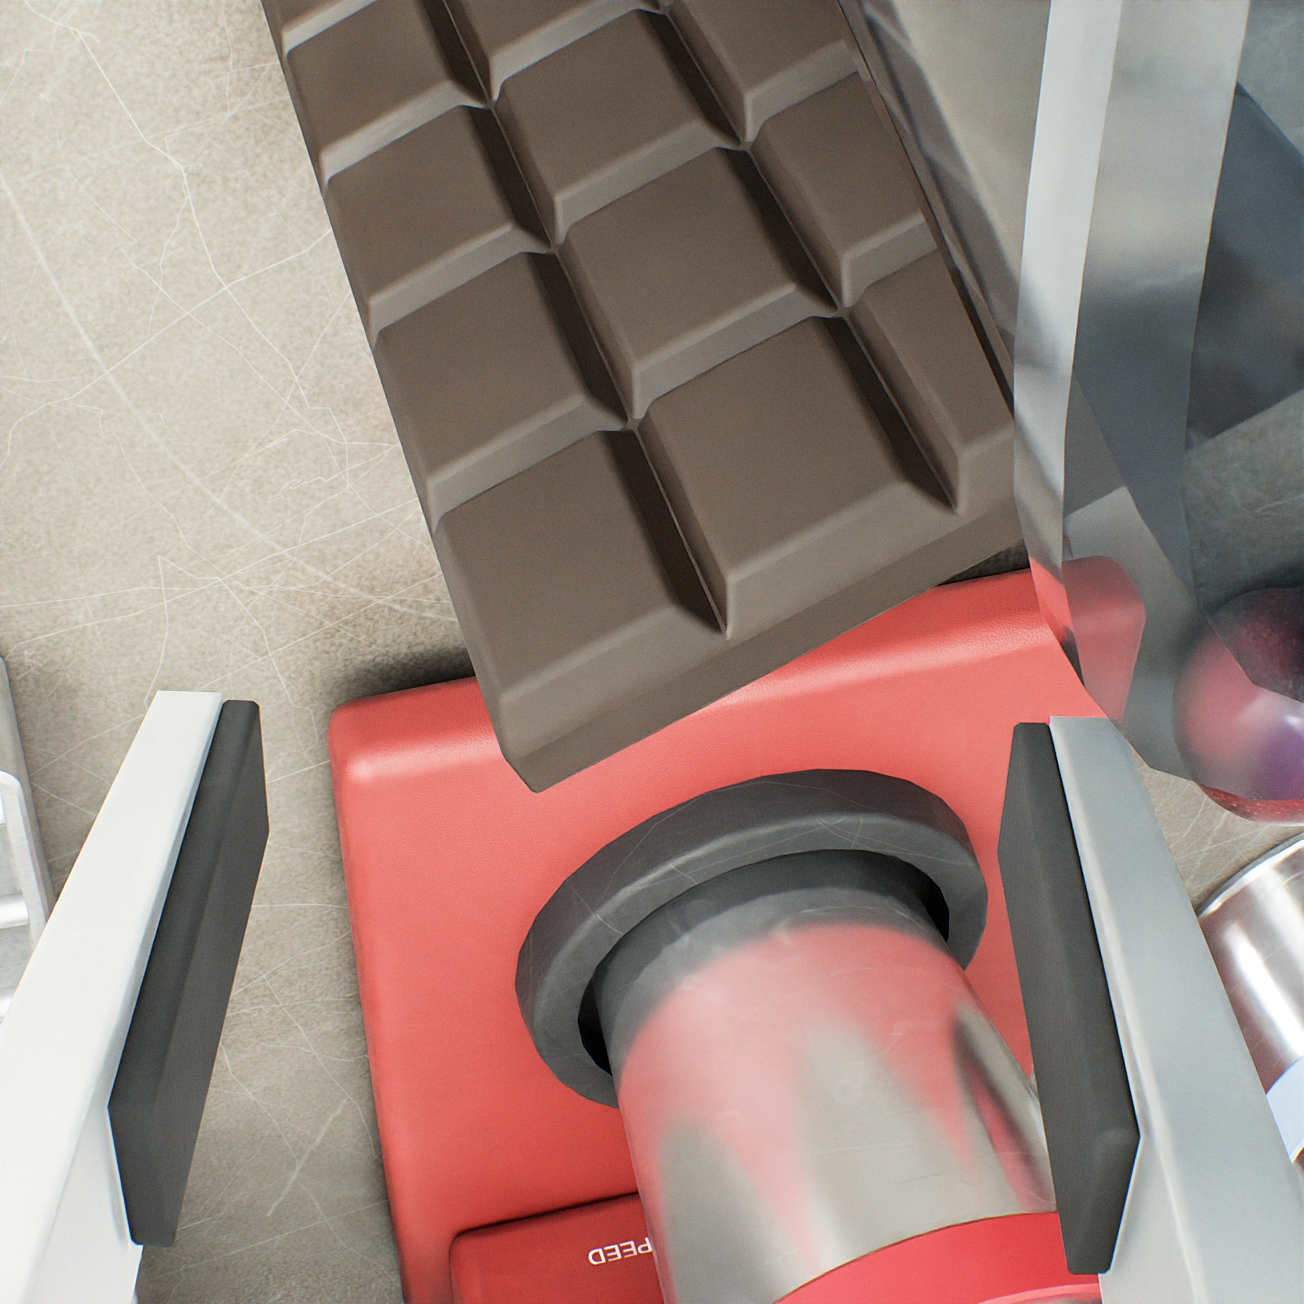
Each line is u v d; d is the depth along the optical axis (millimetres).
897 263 213
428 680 446
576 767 203
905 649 436
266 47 340
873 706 441
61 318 364
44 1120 92
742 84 234
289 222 364
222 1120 529
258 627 423
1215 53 391
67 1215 89
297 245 367
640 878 440
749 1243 396
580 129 240
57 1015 98
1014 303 200
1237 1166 91
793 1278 386
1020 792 120
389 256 240
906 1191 390
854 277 213
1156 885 109
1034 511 197
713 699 202
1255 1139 92
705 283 218
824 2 236
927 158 216
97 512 394
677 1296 411
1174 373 194
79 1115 92
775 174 227
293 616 424
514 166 247
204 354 377
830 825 443
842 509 194
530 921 458
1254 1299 84
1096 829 113
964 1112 405
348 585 422
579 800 436
